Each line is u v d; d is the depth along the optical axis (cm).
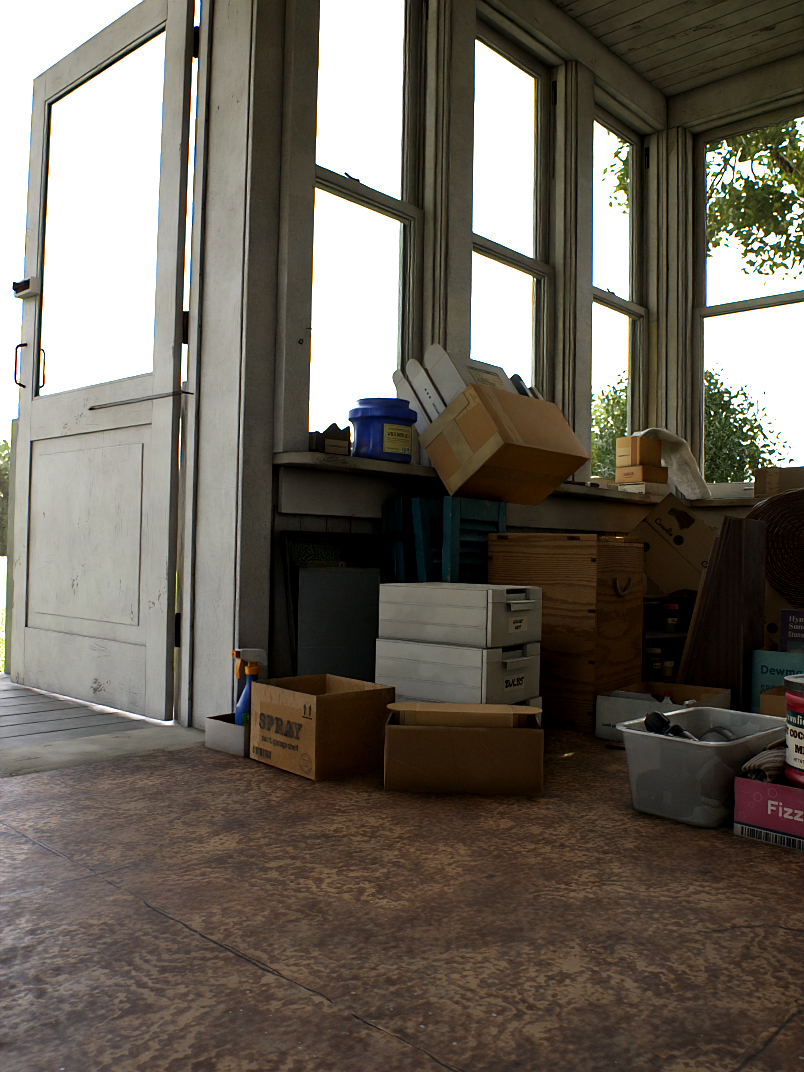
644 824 153.4
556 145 342.7
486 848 139.8
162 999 89.9
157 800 162.2
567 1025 86.6
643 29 342.9
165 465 232.6
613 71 360.5
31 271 286.9
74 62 273.4
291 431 223.6
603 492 319.3
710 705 225.8
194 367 229.1
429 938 106.3
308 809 159.1
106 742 206.8
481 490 251.7
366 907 115.4
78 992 90.7
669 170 393.9
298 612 217.5
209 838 141.6
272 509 225.6
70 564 265.0
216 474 223.3
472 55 292.6
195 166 234.5
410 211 282.2
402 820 153.7
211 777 179.7
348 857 134.4
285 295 222.4
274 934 106.5
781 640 264.6
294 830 146.9
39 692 276.7
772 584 329.0
